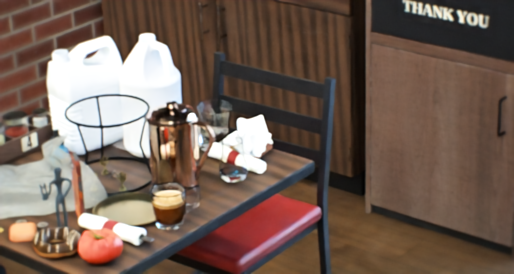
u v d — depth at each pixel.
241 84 4.853
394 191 4.513
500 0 3.993
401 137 4.413
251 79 3.711
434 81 4.248
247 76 3.716
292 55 4.644
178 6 4.925
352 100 4.552
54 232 2.895
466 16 4.092
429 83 4.263
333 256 4.351
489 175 4.234
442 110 4.267
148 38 3.220
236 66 3.729
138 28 5.106
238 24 4.760
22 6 4.961
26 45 5.024
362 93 4.588
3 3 4.883
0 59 4.937
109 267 2.799
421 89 4.292
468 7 4.076
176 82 3.250
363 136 4.660
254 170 3.192
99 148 3.376
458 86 4.194
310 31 4.554
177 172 3.065
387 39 4.315
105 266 2.804
